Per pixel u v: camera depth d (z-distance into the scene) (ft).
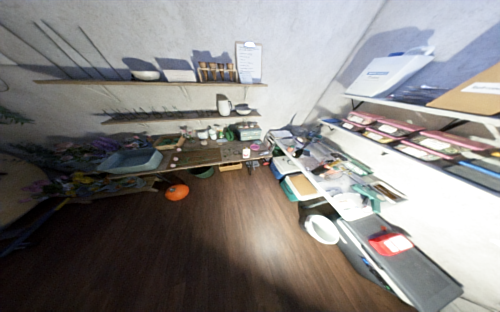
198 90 3.064
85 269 2.772
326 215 4.037
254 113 3.806
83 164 3.784
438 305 1.849
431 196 2.258
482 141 1.705
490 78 1.329
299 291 2.596
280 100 3.955
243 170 5.780
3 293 2.444
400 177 2.624
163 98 3.054
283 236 3.470
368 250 2.439
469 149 1.685
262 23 2.206
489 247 1.815
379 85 2.253
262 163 5.826
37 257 2.919
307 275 2.808
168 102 3.178
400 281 2.055
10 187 3.318
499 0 1.441
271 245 3.278
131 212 3.910
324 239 2.909
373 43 2.601
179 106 3.353
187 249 3.145
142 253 3.047
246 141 4.455
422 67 2.061
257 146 4.090
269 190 4.832
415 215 2.519
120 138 3.929
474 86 1.419
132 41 2.056
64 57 2.051
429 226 2.360
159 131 4.024
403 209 2.685
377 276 2.384
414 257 2.338
